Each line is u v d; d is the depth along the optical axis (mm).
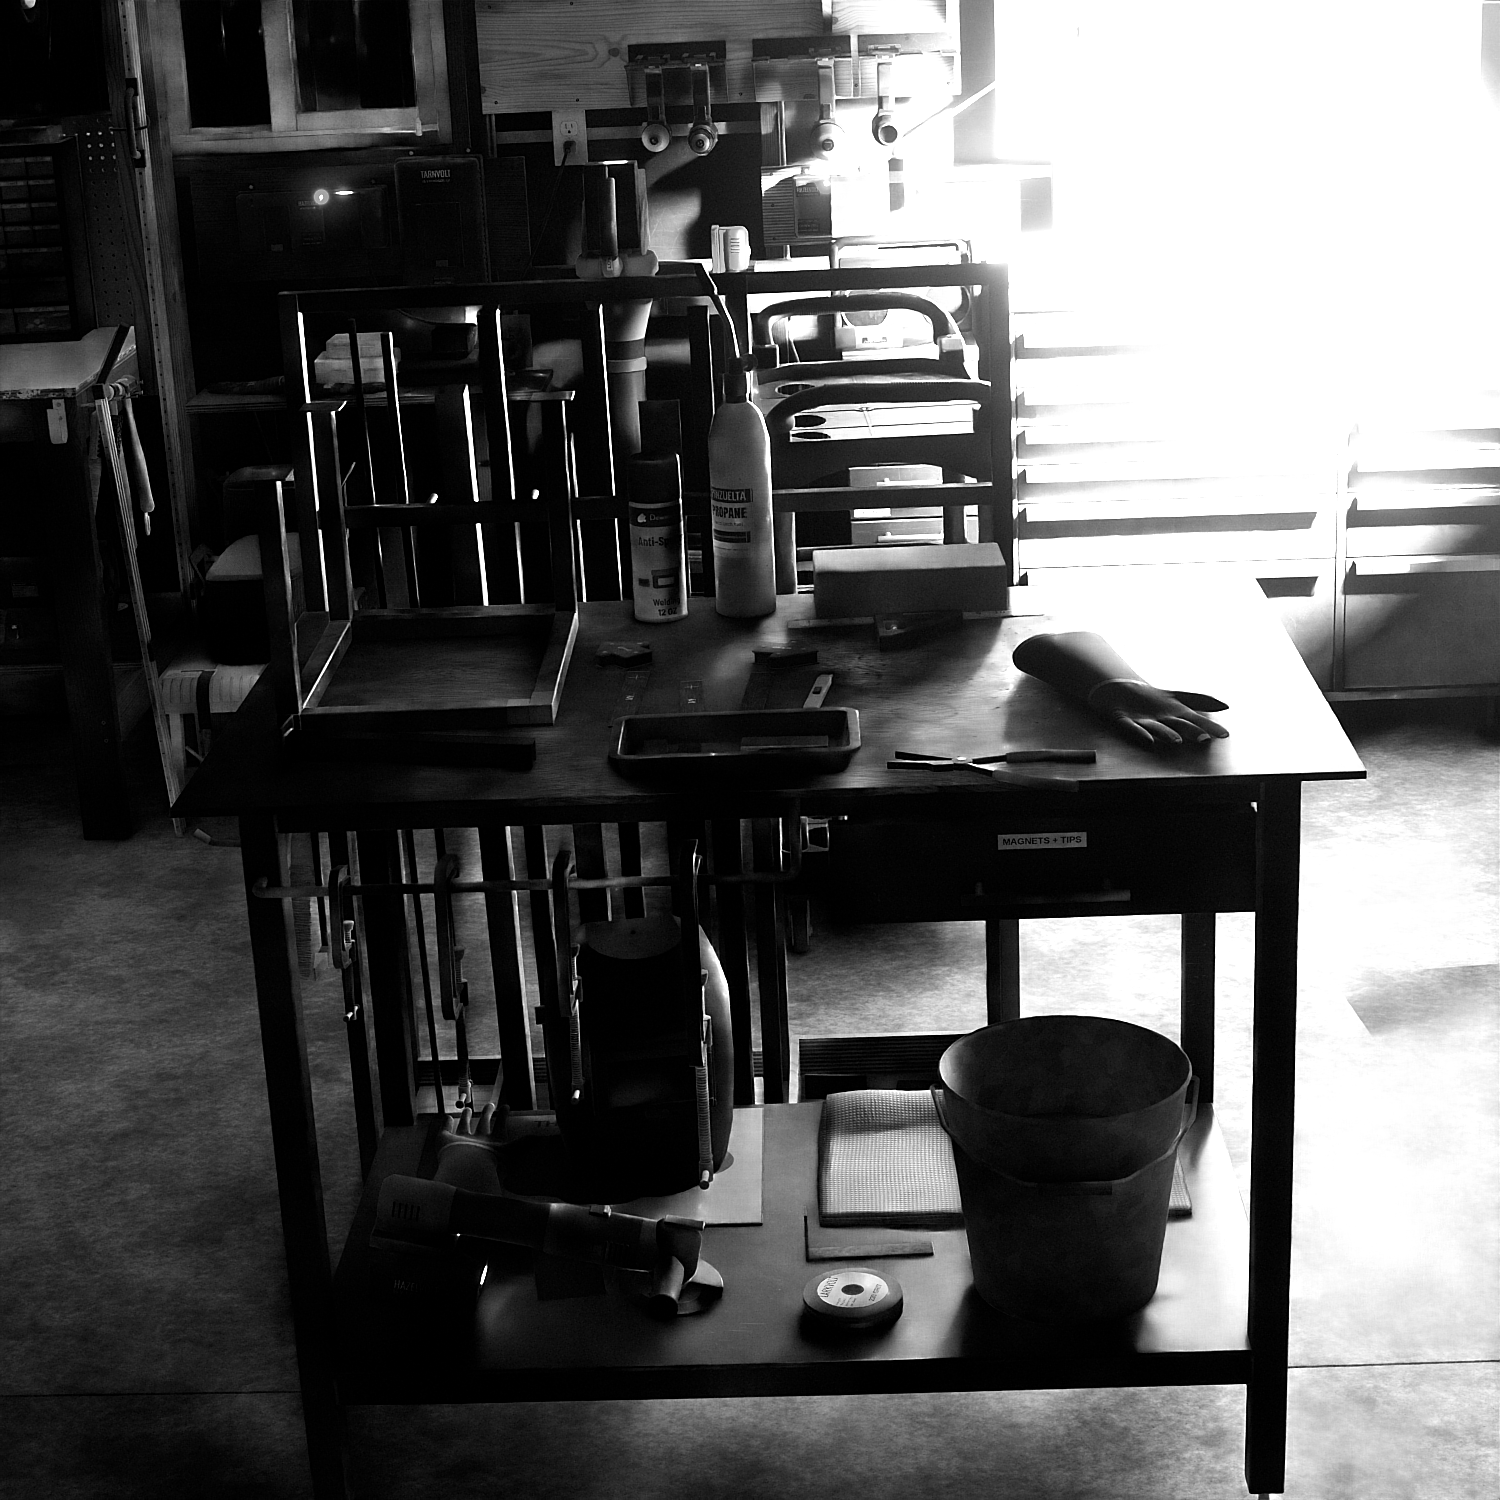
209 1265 3718
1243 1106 4042
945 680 3070
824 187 5683
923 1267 3195
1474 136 5671
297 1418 3340
